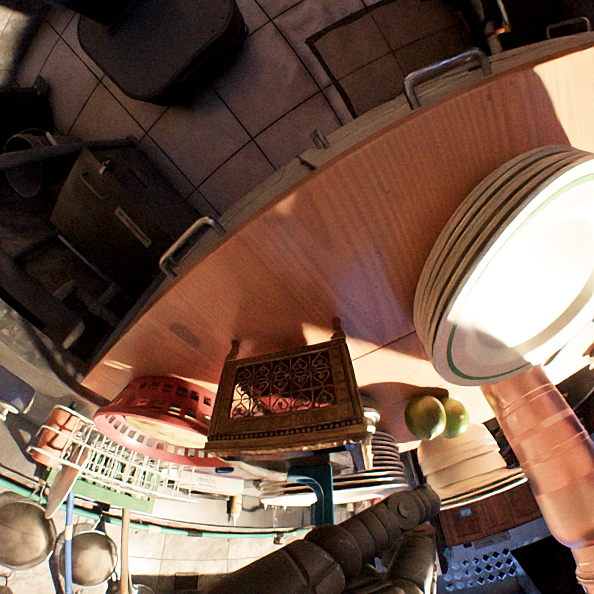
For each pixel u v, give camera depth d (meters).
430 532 0.058
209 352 0.202
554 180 0.060
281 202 0.121
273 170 0.849
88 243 0.656
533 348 0.151
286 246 0.139
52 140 0.487
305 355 0.157
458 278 0.103
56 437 0.242
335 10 0.456
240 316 0.175
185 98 0.579
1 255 0.274
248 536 0.853
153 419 0.170
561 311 0.133
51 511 0.197
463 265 0.097
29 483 0.354
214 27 0.362
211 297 0.162
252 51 0.551
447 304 0.114
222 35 0.384
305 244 0.138
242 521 0.904
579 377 0.741
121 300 0.991
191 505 0.764
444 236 0.112
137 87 0.435
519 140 0.090
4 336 0.195
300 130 0.752
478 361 0.151
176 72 0.430
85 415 0.329
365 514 0.055
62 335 0.359
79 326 0.406
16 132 0.423
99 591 0.308
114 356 0.206
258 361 0.162
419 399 0.255
